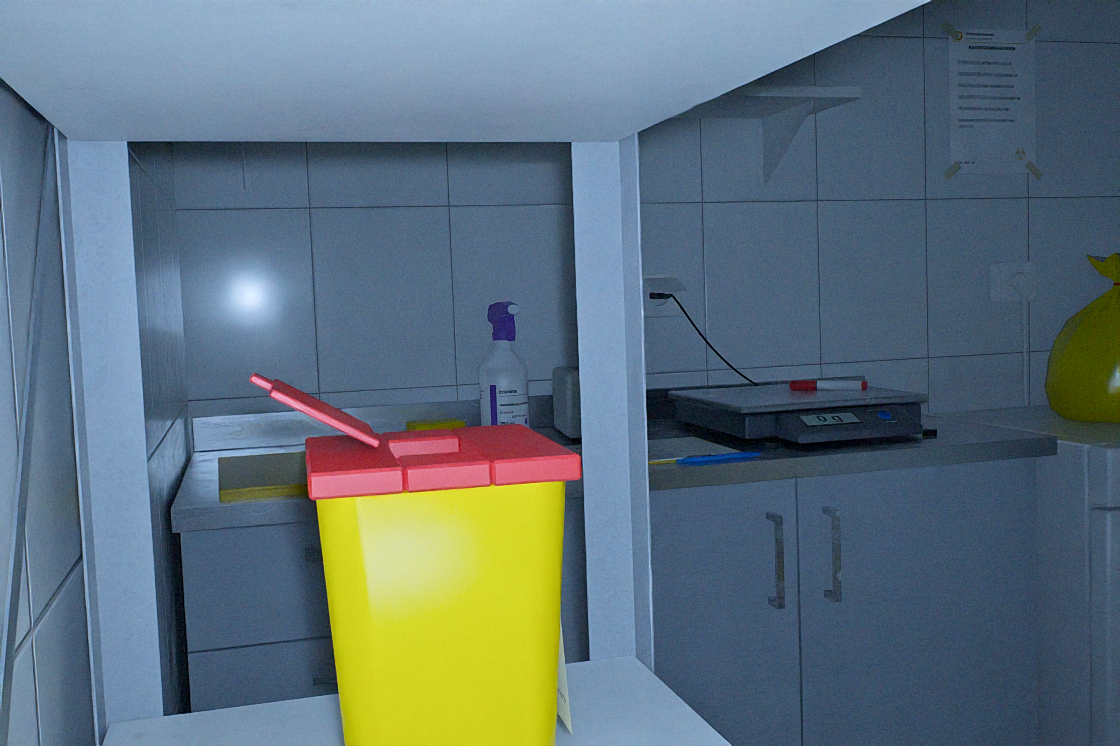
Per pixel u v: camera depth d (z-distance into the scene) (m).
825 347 2.266
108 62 0.448
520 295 2.086
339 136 0.672
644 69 0.502
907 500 1.717
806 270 2.244
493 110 0.598
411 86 0.522
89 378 0.665
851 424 1.747
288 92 0.526
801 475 1.620
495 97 0.559
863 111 2.259
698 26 0.424
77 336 0.652
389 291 2.019
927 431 1.791
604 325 0.751
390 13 0.388
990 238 2.357
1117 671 1.756
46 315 0.656
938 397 2.345
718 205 2.184
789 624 1.674
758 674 1.664
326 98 0.545
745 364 2.220
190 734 0.654
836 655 1.698
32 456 0.593
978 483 1.750
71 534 0.699
